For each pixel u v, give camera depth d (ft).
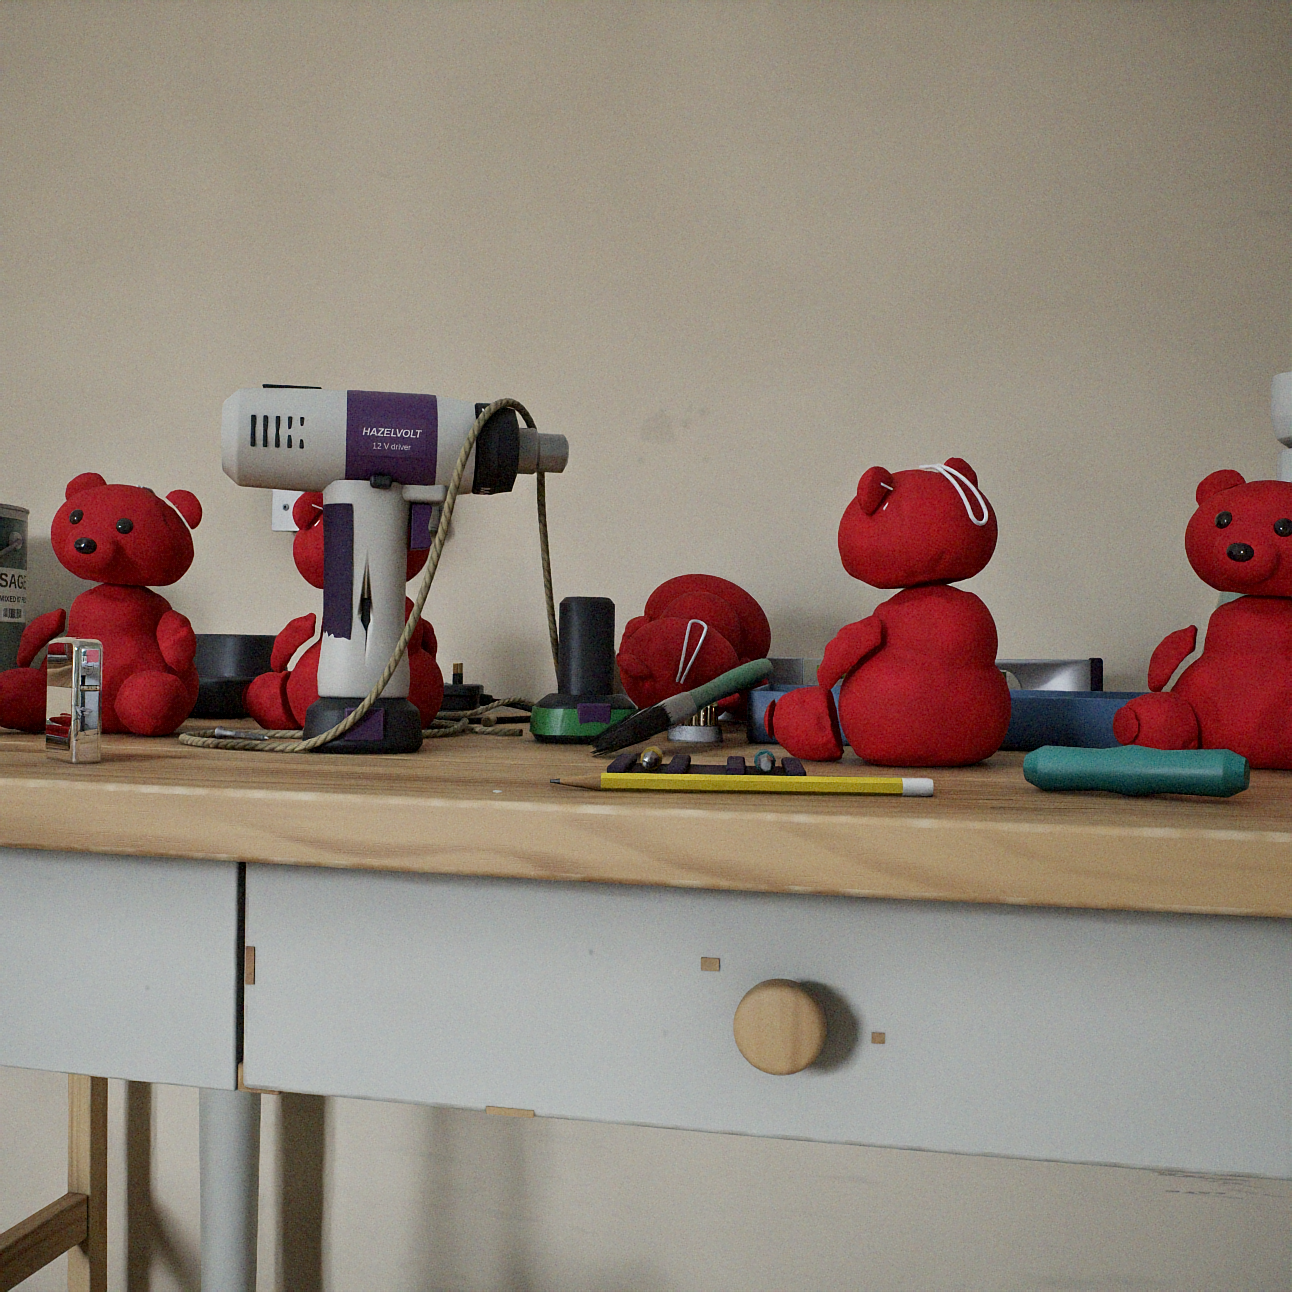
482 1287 3.911
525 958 1.772
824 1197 3.706
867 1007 1.679
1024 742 2.609
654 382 3.830
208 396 4.123
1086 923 1.625
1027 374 3.616
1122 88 3.570
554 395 3.892
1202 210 3.525
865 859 1.512
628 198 3.852
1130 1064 1.612
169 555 2.638
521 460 2.367
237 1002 1.867
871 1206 3.679
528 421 2.427
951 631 2.158
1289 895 1.418
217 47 4.131
